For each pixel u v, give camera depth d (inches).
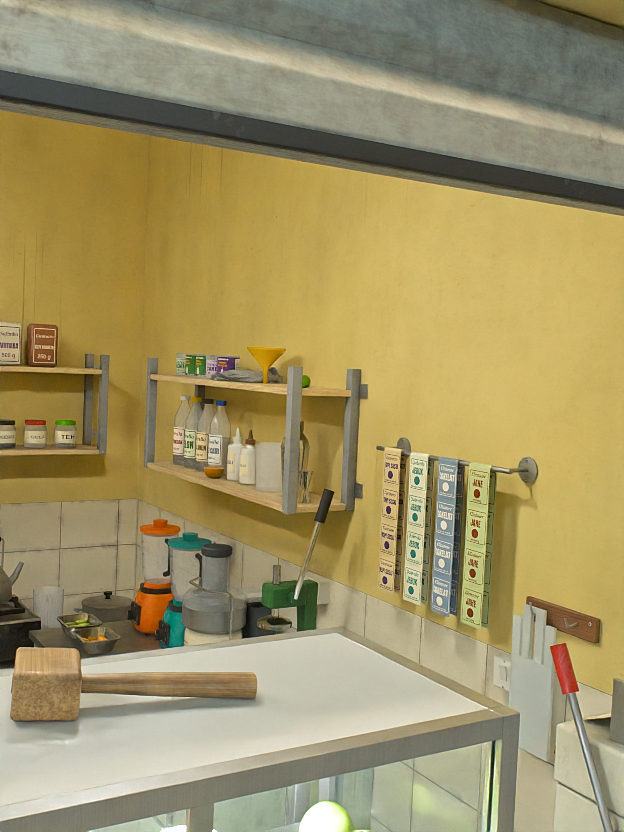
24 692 37.07
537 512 82.29
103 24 25.08
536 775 82.09
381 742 37.17
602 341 76.32
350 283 107.57
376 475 102.88
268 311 123.99
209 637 111.48
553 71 33.35
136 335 161.54
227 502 133.70
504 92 32.65
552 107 33.82
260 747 36.11
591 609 77.03
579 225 78.51
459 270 91.44
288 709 40.13
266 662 46.15
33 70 24.22
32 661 38.53
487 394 87.88
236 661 46.10
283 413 120.36
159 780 32.92
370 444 103.90
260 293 125.92
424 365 95.92
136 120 25.77
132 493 163.23
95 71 25.03
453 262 92.21
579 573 78.15
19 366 146.12
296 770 35.21
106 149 156.54
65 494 157.19
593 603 76.86
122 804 31.72
